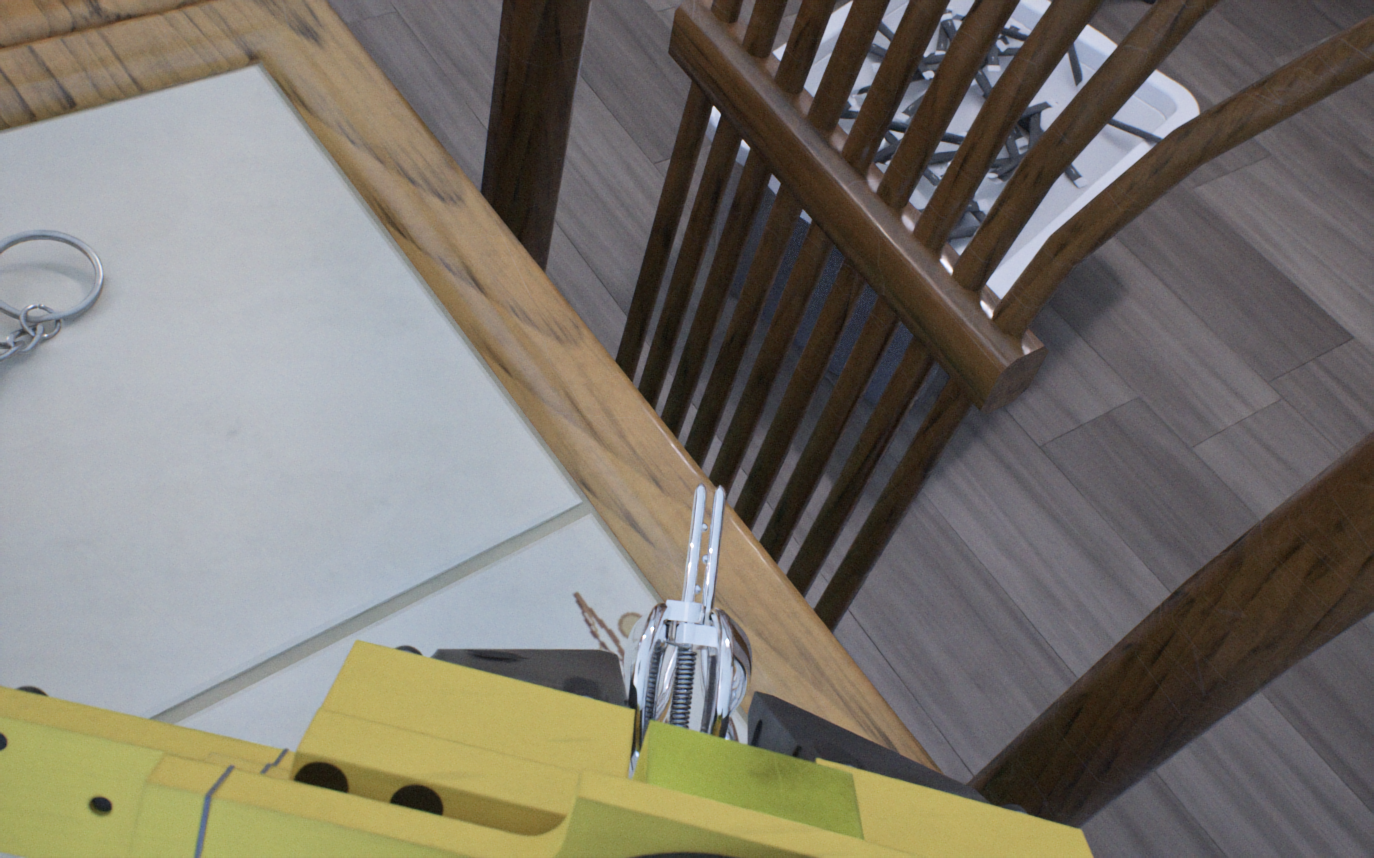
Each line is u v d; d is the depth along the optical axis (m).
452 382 0.400
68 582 0.344
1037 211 1.334
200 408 0.380
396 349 0.403
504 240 0.436
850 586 0.578
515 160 0.681
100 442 0.369
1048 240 0.437
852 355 0.528
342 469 0.376
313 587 0.354
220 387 0.385
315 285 0.413
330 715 0.179
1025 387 0.480
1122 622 1.318
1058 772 0.486
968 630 1.284
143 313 0.396
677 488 0.391
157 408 0.378
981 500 1.377
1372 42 0.350
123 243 0.410
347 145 0.449
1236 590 0.402
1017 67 0.429
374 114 0.460
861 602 1.282
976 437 1.424
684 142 0.576
